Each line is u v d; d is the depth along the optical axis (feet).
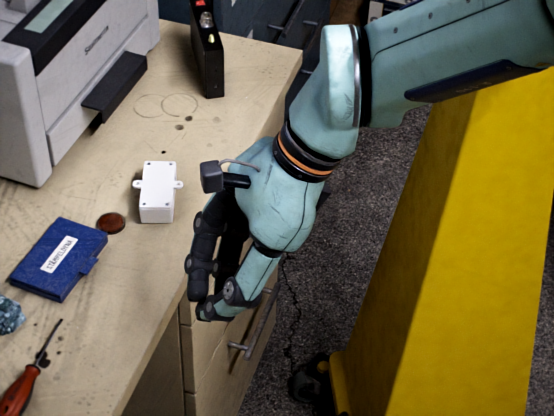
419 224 4.611
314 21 7.670
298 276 7.245
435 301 4.631
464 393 5.092
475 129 4.016
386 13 8.446
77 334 3.761
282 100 4.893
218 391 5.440
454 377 5.001
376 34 2.494
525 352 4.939
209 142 4.548
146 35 4.847
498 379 5.050
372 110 2.623
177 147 4.517
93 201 4.257
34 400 3.550
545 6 2.021
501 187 4.229
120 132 4.575
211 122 4.647
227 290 3.044
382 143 8.302
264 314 5.512
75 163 4.419
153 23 4.902
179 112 4.689
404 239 4.844
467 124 4.007
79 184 4.327
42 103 4.086
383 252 5.217
